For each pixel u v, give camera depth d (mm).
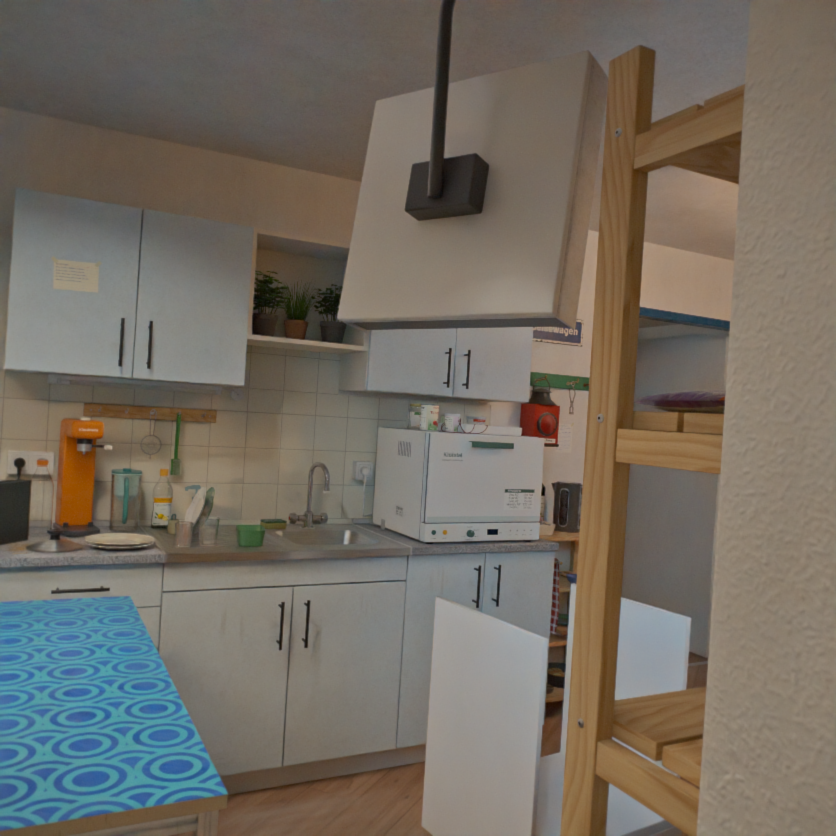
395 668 2952
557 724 3566
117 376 2705
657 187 3256
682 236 4048
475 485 3111
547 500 3972
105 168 2958
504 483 3175
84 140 2920
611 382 748
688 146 679
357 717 2886
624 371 743
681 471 4999
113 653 1824
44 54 2335
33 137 2841
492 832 2138
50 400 2890
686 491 4953
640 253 747
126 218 2699
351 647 2865
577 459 4053
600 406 761
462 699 2279
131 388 2957
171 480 3102
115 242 2685
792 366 382
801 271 380
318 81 2411
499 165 871
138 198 3016
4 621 2020
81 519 2842
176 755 1320
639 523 5308
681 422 703
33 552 2416
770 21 404
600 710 743
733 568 407
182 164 3088
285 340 2998
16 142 2816
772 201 397
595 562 755
